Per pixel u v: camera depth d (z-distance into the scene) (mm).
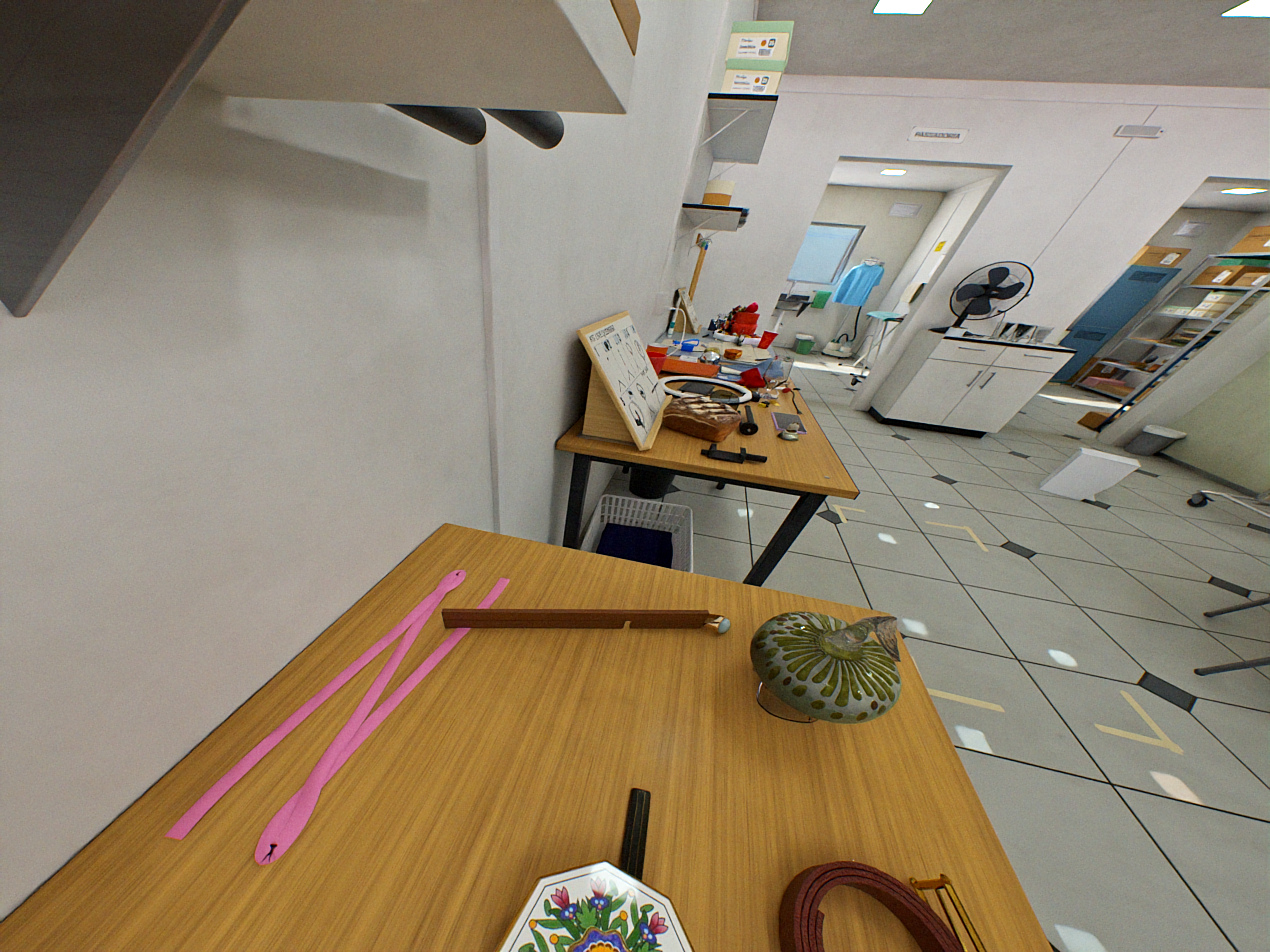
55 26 85
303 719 288
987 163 2581
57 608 182
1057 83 2320
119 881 211
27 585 171
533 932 177
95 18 82
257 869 220
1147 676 1309
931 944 206
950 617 1469
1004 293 2781
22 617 172
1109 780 1011
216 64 146
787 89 2561
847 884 228
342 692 309
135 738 232
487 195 372
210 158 184
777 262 3171
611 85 134
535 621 367
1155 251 4817
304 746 274
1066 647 1389
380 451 355
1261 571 1920
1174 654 1403
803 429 1070
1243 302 4184
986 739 1076
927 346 3061
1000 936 222
